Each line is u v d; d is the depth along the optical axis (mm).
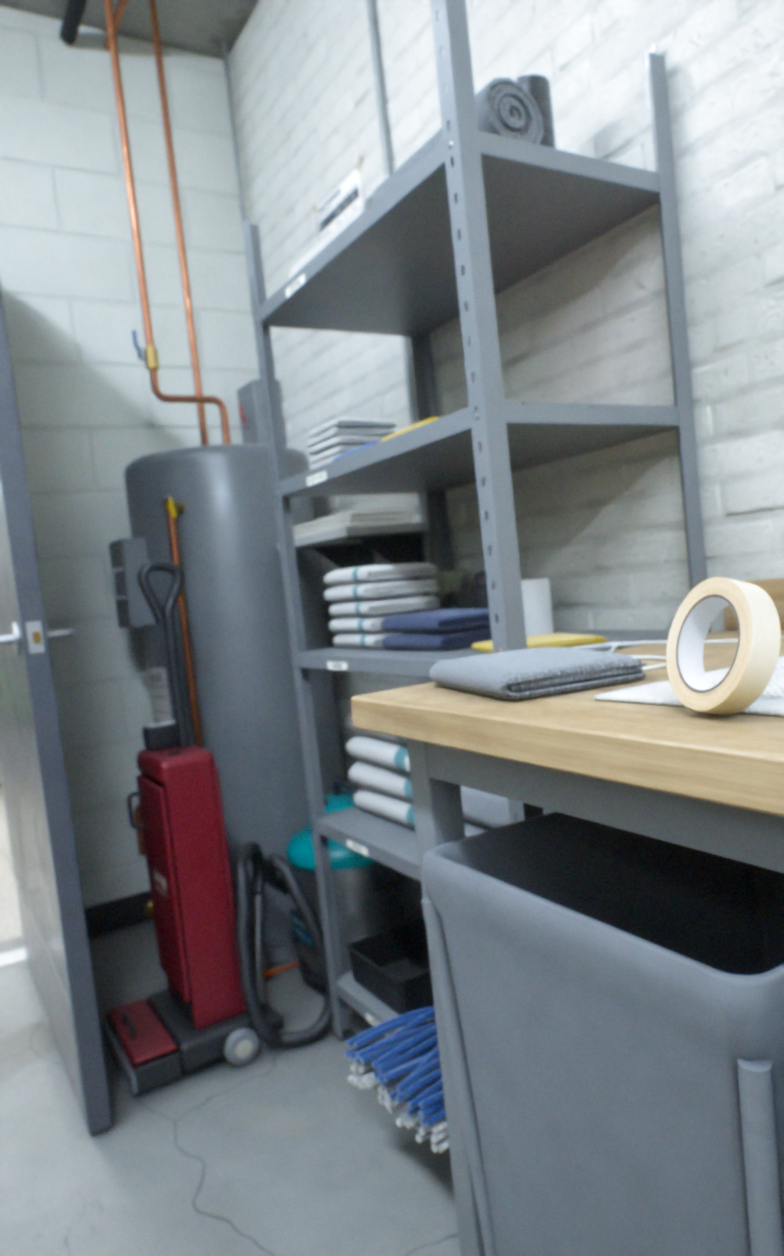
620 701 793
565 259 1660
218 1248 1347
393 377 2250
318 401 2645
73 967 1644
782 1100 623
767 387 1322
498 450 1208
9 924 2887
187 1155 1582
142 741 2782
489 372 1199
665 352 1479
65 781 1636
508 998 867
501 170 1252
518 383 1820
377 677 2530
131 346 2763
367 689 2596
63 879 1634
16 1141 1677
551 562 1801
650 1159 722
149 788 1912
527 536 1859
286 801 2392
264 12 2635
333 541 2195
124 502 2751
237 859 1958
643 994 678
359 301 1762
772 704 679
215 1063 1888
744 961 1232
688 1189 688
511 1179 929
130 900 2761
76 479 2675
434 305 1837
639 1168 737
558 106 1619
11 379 1586
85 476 2690
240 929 1896
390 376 2262
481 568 2017
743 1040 601
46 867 1735
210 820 1889
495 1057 914
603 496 1645
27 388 2600
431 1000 1756
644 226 1482
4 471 1580
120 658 2745
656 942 1143
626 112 1483
